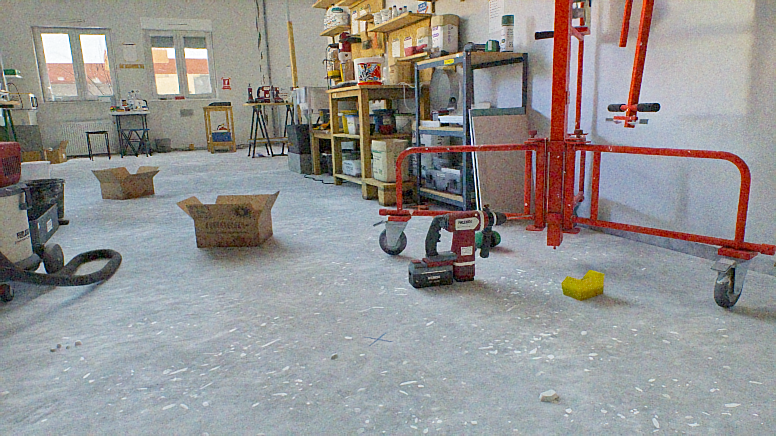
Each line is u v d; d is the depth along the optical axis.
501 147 2.029
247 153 8.564
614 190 2.450
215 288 1.915
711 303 1.617
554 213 2.033
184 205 2.535
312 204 3.599
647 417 1.045
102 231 2.958
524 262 2.105
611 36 2.363
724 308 1.575
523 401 1.116
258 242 2.498
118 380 1.265
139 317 1.661
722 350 1.313
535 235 2.535
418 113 3.327
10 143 1.944
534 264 2.074
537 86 2.853
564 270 1.986
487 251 1.937
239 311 1.683
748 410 1.057
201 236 2.505
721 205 1.987
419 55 3.443
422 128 3.265
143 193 4.248
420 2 3.930
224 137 8.856
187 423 1.078
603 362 1.272
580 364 1.266
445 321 1.549
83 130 9.076
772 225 1.827
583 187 2.567
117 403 1.162
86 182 5.318
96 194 4.437
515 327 1.490
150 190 4.309
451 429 1.028
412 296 1.765
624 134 2.360
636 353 1.312
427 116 3.946
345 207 3.440
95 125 9.145
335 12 5.323
